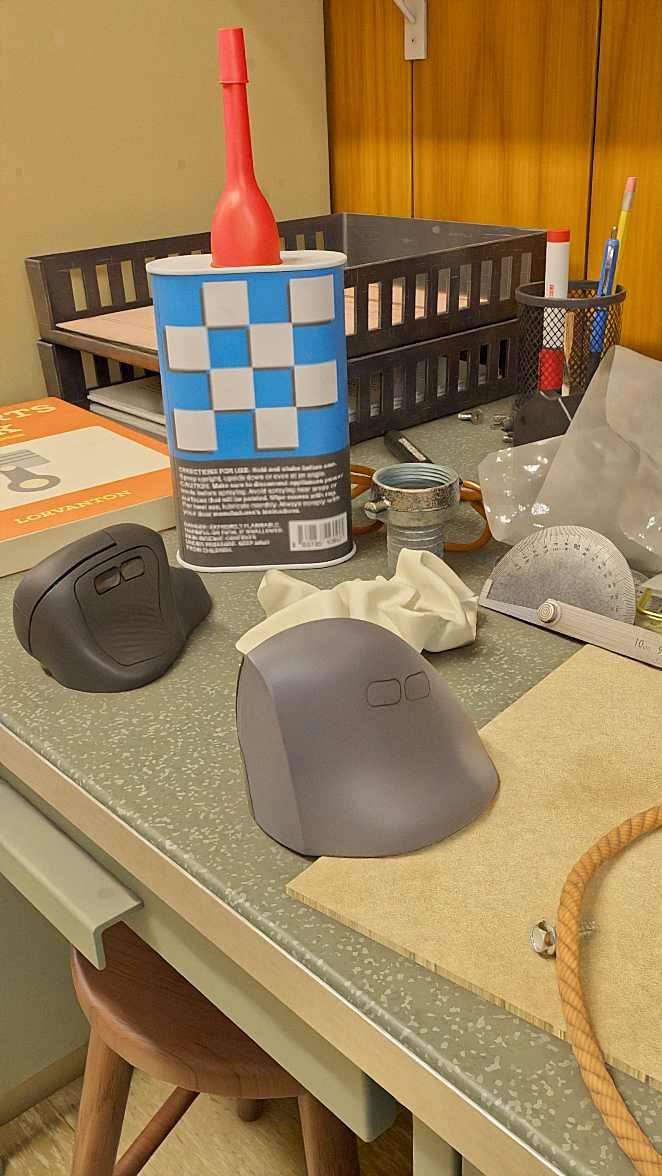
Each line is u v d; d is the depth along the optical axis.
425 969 0.345
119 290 0.940
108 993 0.735
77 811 0.456
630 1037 0.313
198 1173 1.119
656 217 0.862
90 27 0.896
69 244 0.938
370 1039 0.334
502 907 0.364
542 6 0.879
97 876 0.510
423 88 0.992
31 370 0.949
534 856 0.386
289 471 0.604
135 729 0.479
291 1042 0.427
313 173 1.086
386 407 0.841
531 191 0.940
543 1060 0.311
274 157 1.050
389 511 0.586
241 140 0.550
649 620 0.521
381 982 0.340
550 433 0.626
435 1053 0.316
